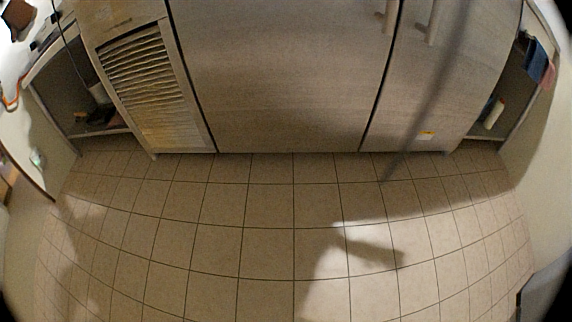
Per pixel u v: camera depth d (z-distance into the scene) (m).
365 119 0.480
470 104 0.391
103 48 0.313
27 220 0.428
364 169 0.652
